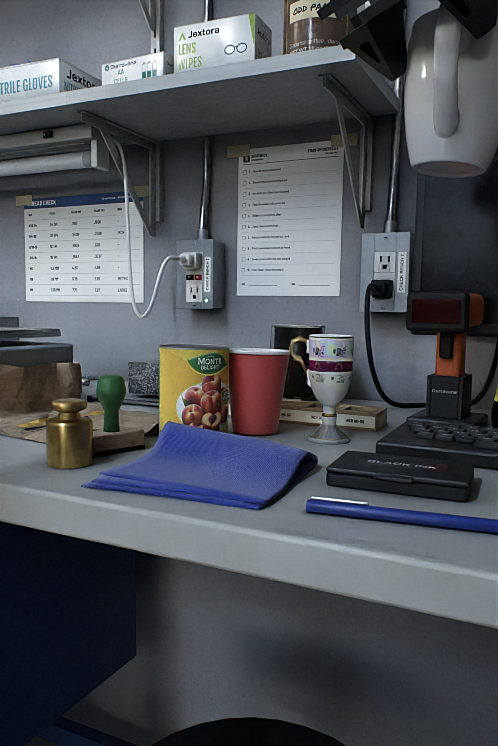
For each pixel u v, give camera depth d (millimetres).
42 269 1323
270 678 1178
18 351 822
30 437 674
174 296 1192
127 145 1206
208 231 1148
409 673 1061
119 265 1238
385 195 1006
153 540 446
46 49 1268
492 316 826
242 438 572
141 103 944
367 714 1100
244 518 434
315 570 395
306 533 407
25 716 930
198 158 1143
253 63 820
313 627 1130
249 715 1205
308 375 693
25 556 910
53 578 965
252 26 882
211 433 585
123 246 1230
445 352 769
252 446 553
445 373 785
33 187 1315
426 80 456
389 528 419
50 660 970
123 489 488
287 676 1162
